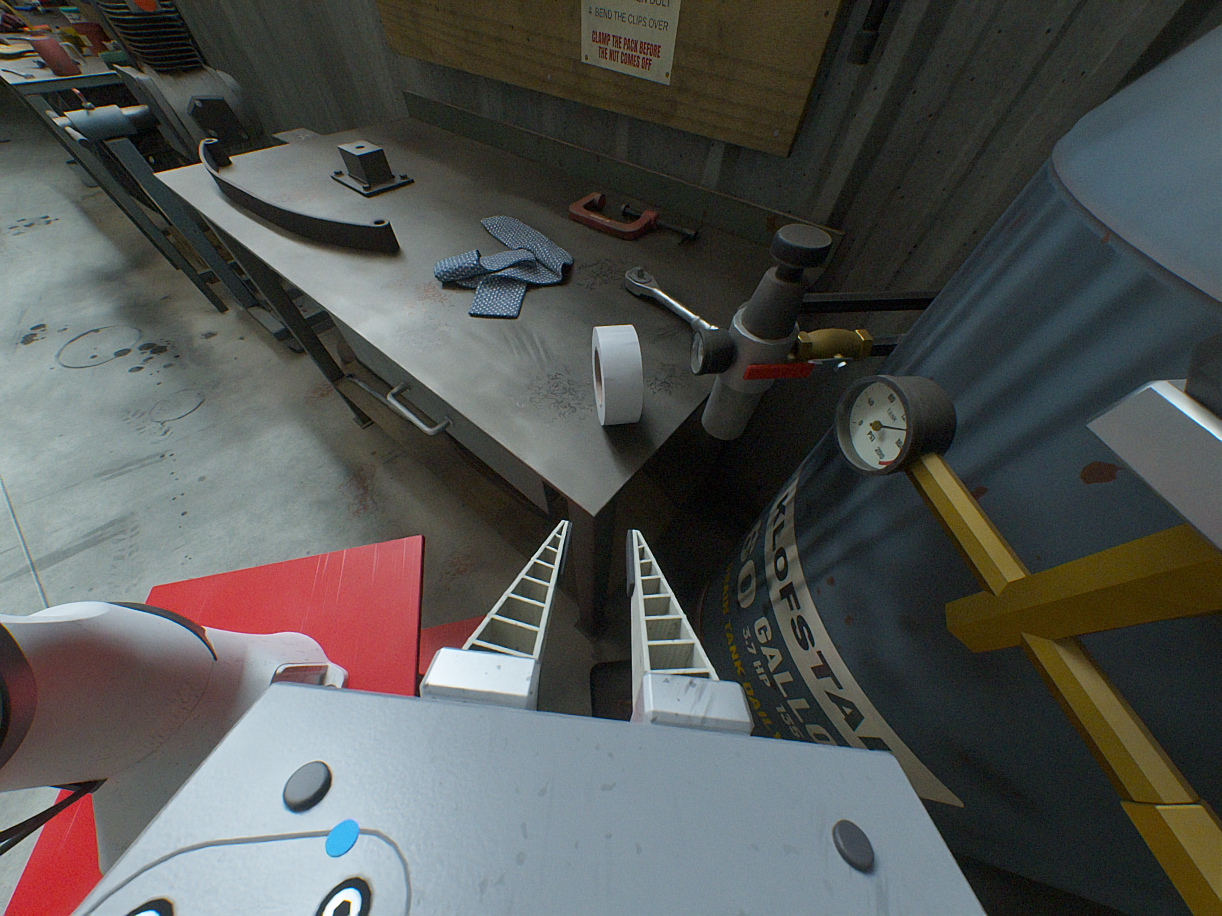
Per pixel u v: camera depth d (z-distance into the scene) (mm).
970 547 175
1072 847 242
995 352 215
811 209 684
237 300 1717
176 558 1203
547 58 778
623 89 723
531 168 945
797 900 58
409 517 1310
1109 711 134
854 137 585
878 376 210
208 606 479
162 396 1600
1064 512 182
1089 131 204
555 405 478
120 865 52
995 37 470
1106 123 197
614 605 1160
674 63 646
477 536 1277
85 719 237
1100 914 551
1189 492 95
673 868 59
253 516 1294
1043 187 218
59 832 359
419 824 60
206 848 55
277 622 471
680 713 88
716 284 656
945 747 283
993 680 231
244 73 1760
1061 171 205
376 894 53
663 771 71
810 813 68
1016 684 219
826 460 398
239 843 55
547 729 75
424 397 563
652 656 111
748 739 78
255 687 353
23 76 1281
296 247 686
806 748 78
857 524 321
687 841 62
